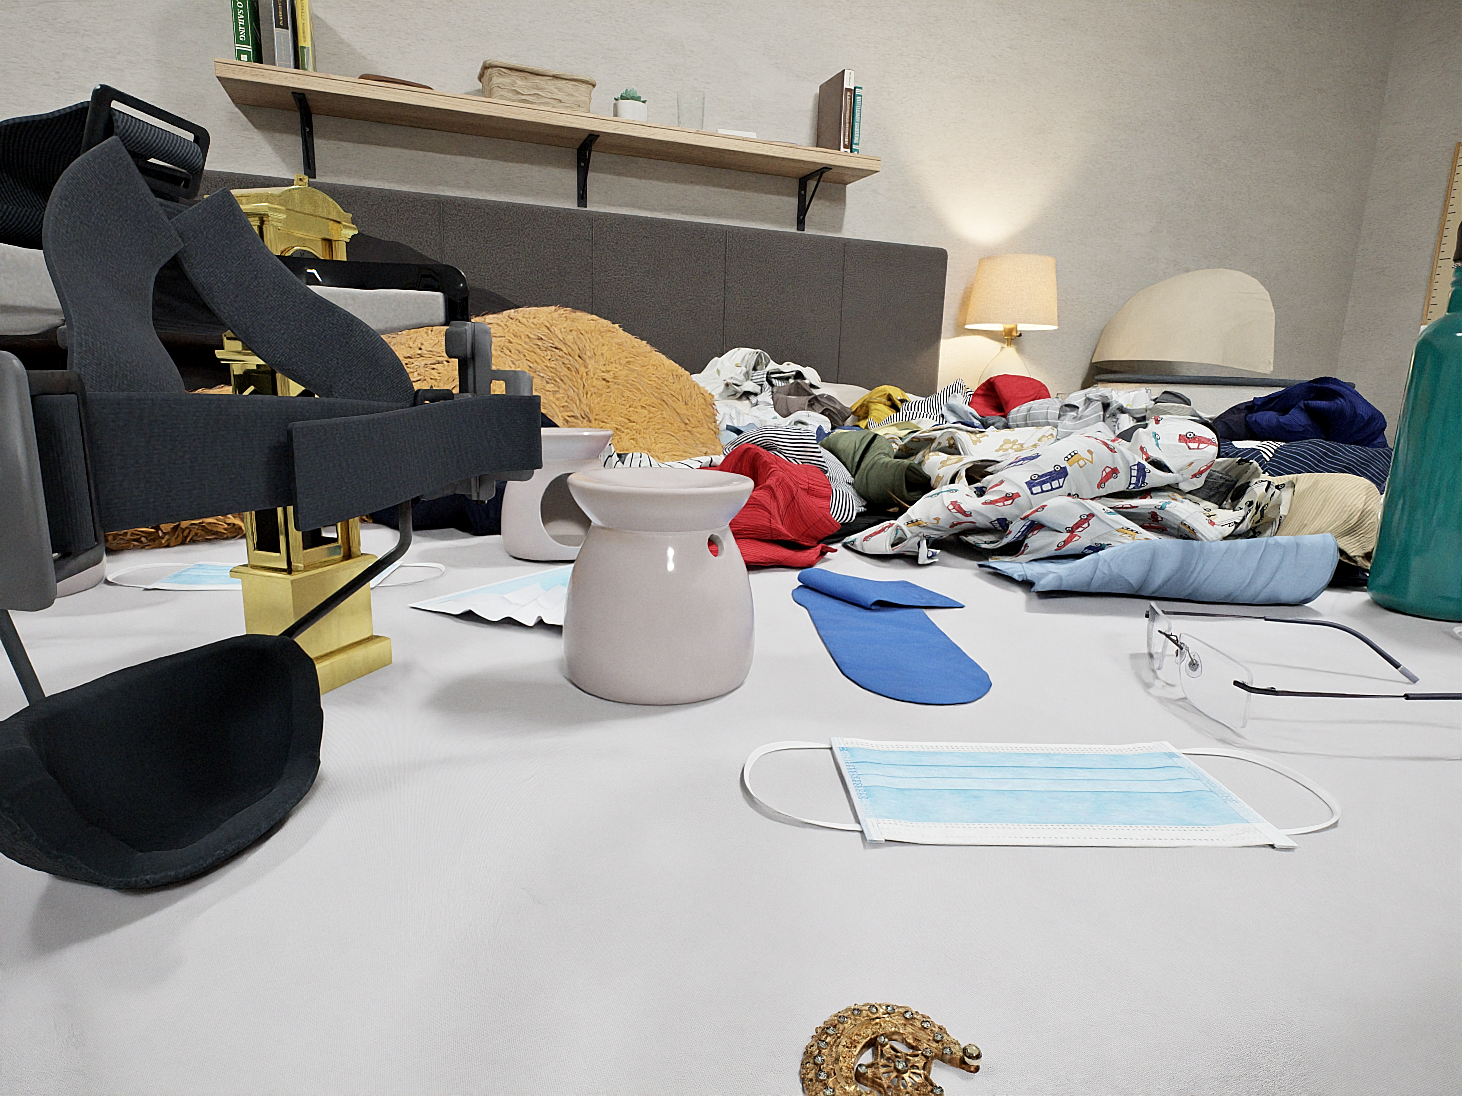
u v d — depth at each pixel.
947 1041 0.184
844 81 2.072
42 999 0.191
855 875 0.249
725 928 0.223
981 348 2.567
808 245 2.176
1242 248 2.888
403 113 1.774
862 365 2.307
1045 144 2.506
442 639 0.454
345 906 0.227
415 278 0.300
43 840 0.199
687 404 1.218
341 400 0.222
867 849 0.263
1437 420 0.541
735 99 2.133
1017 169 2.487
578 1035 0.185
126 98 0.217
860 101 2.106
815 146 2.238
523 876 0.243
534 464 0.305
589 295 1.993
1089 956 0.216
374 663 0.400
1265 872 0.256
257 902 0.227
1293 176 2.909
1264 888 0.247
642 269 2.028
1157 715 0.379
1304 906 0.240
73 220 0.177
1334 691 0.418
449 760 0.314
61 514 0.143
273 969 0.202
